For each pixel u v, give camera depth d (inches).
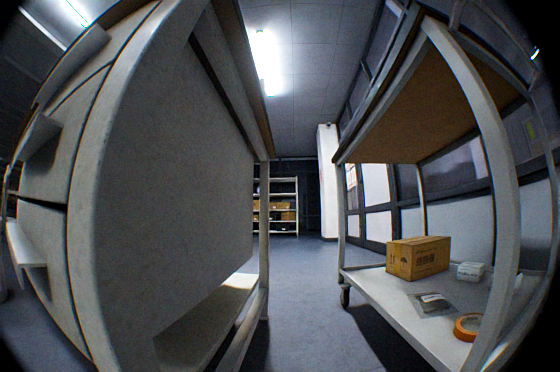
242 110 16.15
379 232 75.35
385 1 36.61
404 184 179.07
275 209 212.69
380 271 26.68
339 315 25.49
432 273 18.27
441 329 6.74
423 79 10.50
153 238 6.41
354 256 73.90
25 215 3.74
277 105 129.28
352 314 24.98
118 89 2.96
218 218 13.64
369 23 52.26
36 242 2.99
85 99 3.51
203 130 11.22
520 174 8.69
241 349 11.14
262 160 30.67
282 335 21.11
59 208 9.79
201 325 11.93
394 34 40.10
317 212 278.91
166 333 9.66
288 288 41.70
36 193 3.47
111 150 2.87
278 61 85.97
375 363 11.50
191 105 9.47
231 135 17.15
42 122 2.75
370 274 26.11
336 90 107.05
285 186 314.48
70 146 3.14
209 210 12.10
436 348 5.12
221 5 6.86
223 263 14.05
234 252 17.14
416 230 47.33
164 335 9.33
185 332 10.43
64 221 2.71
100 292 2.18
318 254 86.16
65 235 2.67
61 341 5.94
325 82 100.57
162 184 7.24
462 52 3.78
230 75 11.50
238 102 14.88
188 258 8.95
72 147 3.09
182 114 8.63
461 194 27.32
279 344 18.82
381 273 25.49
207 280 10.88
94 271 2.20
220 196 14.23
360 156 31.73
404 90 12.75
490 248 15.92
